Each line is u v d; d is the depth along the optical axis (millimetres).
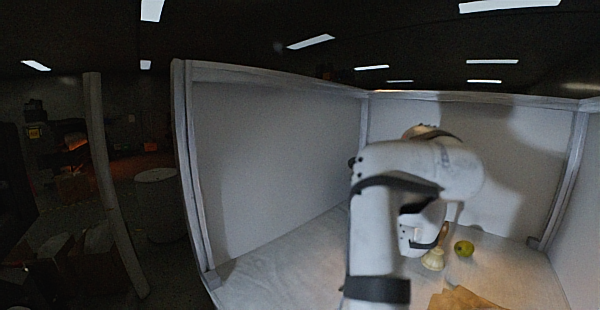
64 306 732
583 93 1685
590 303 163
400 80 7493
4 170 473
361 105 955
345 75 1672
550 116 417
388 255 136
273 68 6488
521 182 510
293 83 568
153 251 1578
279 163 633
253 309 387
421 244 322
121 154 5330
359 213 178
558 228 387
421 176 185
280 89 587
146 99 5841
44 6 1195
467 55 3359
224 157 494
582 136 327
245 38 3544
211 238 496
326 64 1938
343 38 3499
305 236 692
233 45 3925
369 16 2490
